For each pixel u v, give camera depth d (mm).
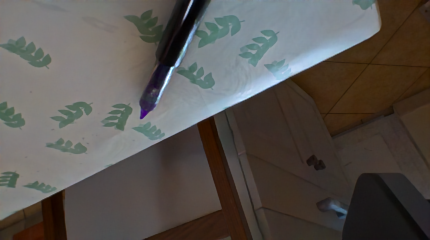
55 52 167
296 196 898
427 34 1453
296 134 1156
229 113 862
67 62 174
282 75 218
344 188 1277
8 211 276
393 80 1667
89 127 217
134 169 997
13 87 179
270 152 907
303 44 200
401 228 61
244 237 592
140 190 955
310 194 983
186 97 214
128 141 237
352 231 78
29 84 179
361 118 1888
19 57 165
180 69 194
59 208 759
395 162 1821
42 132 211
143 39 173
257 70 209
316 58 212
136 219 928
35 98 188
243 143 810
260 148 870
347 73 1545
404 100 1825
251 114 938
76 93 192
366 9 190
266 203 752
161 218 879
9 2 143
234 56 196
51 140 219
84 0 150
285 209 810
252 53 197
